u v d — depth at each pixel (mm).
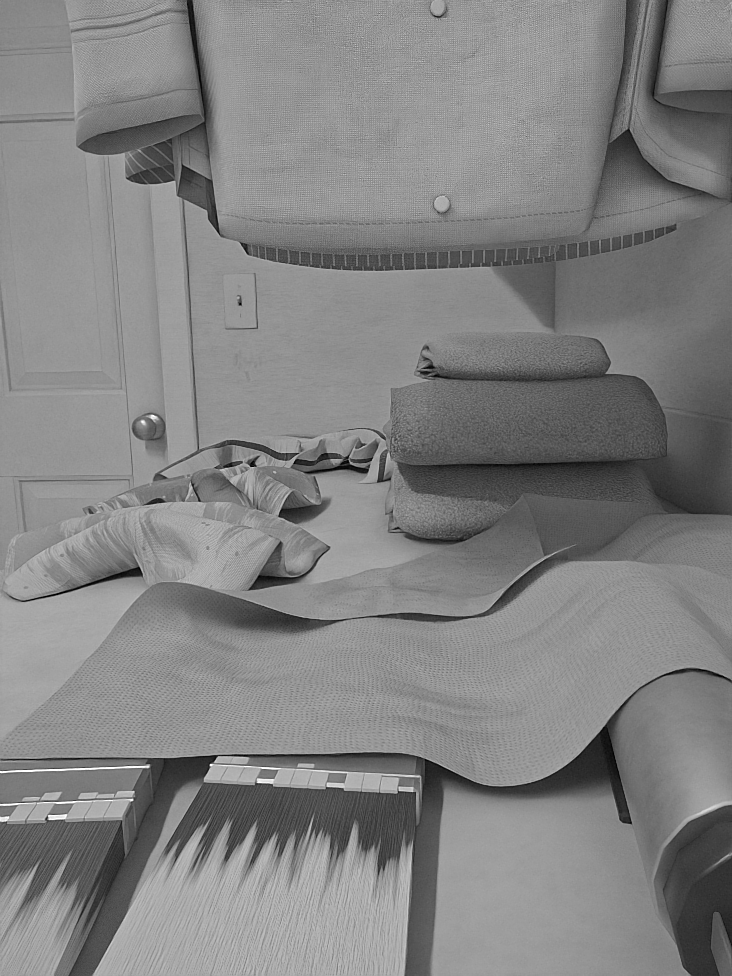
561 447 588
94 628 434
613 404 603
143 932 186
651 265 874
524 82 322
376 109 329
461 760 265
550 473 643
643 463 852
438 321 1479
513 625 381
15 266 1596
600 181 342
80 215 1569
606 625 307
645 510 596
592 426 588
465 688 334
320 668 336
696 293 738
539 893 212
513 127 324
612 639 290
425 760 283
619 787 257
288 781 244
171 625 392
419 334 1486
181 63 328
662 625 281
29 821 227
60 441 1658
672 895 171
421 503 613
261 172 336
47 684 358
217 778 246
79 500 1681
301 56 324
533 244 360
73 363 1626
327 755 260
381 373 1504
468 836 238
